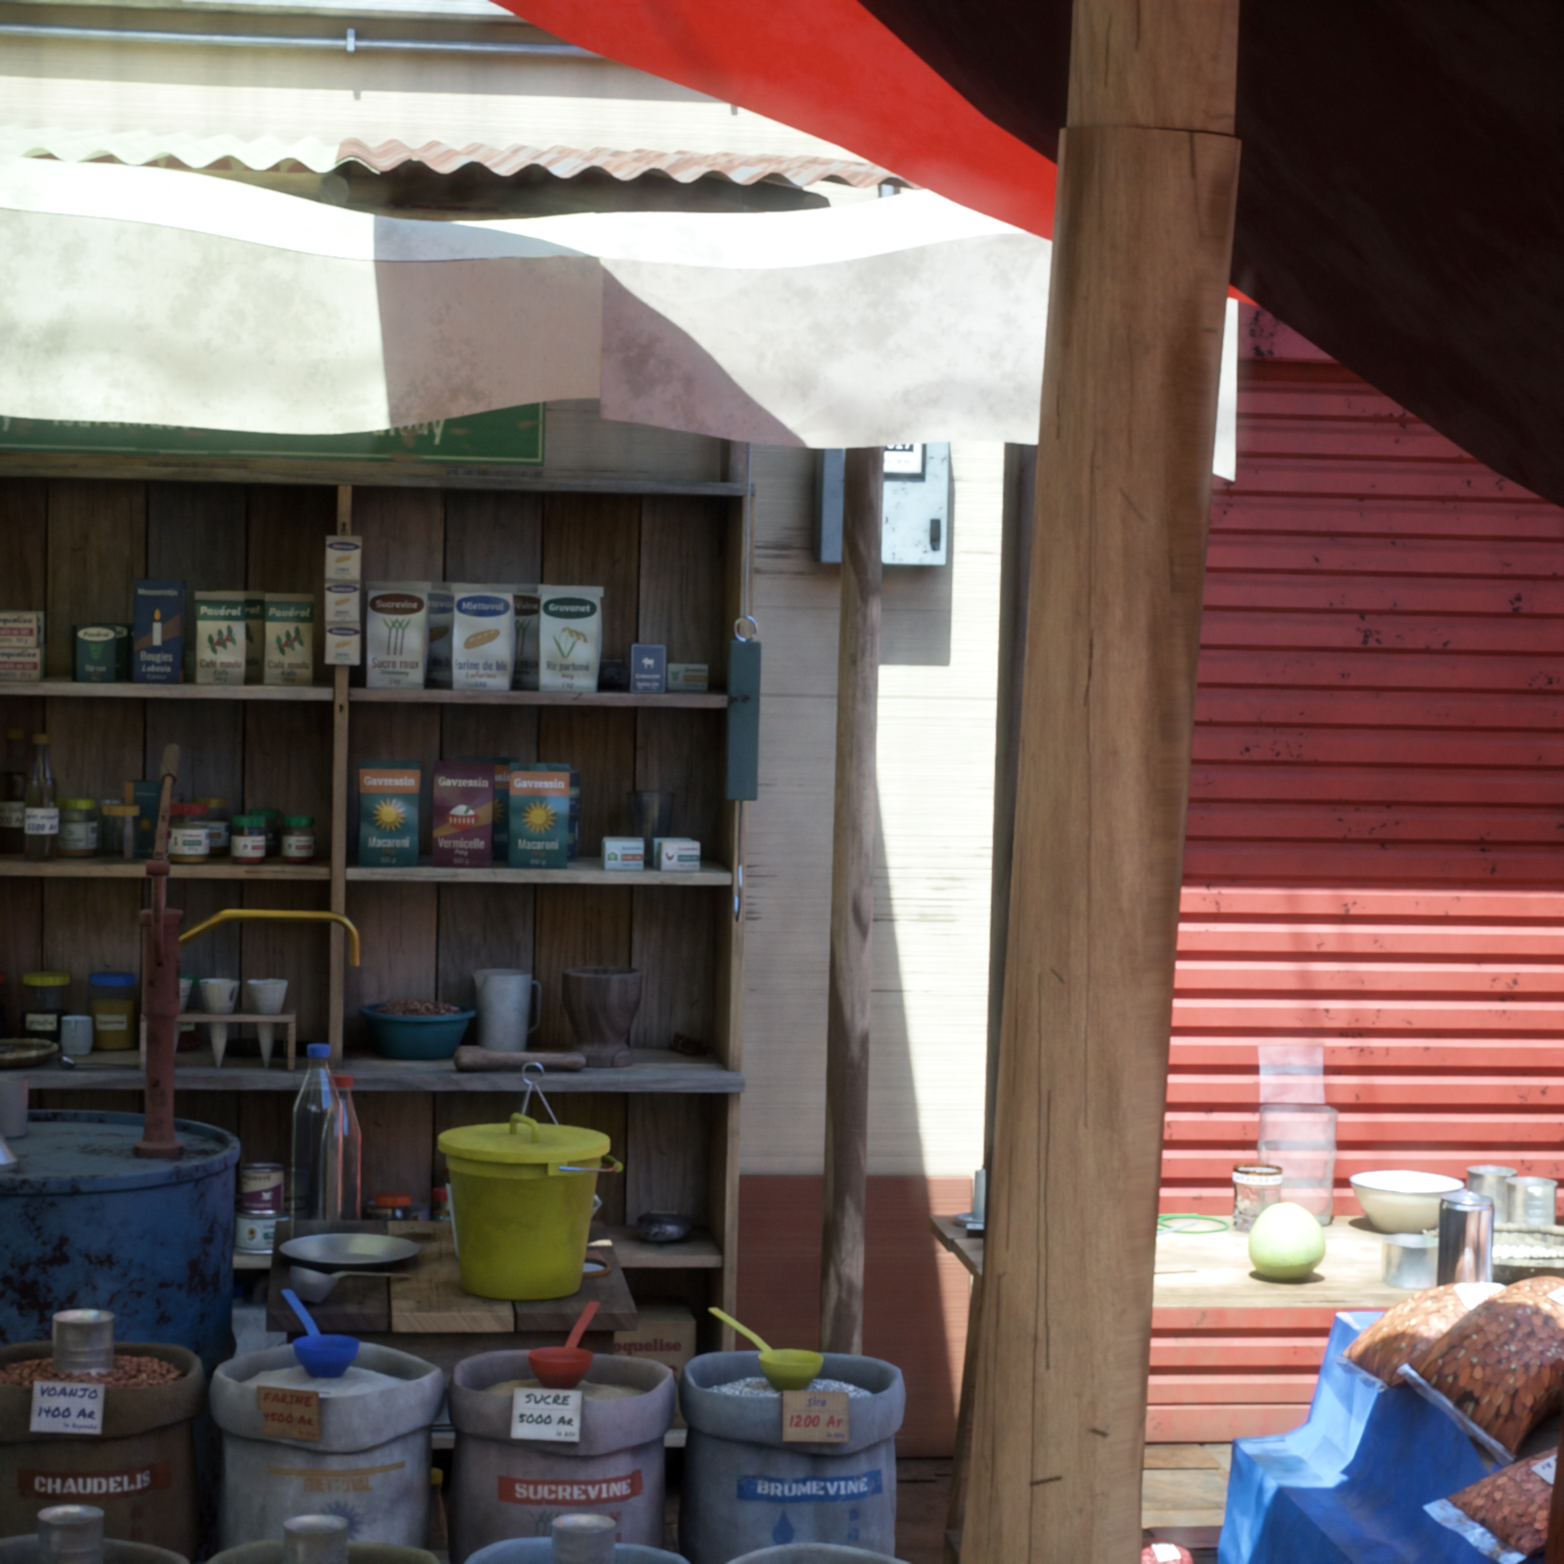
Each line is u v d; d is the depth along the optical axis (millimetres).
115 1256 4827
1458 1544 3354
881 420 3204
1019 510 3991
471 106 6527
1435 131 1751
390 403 3124
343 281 3132
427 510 6539
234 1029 6564
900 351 3198
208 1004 6243
